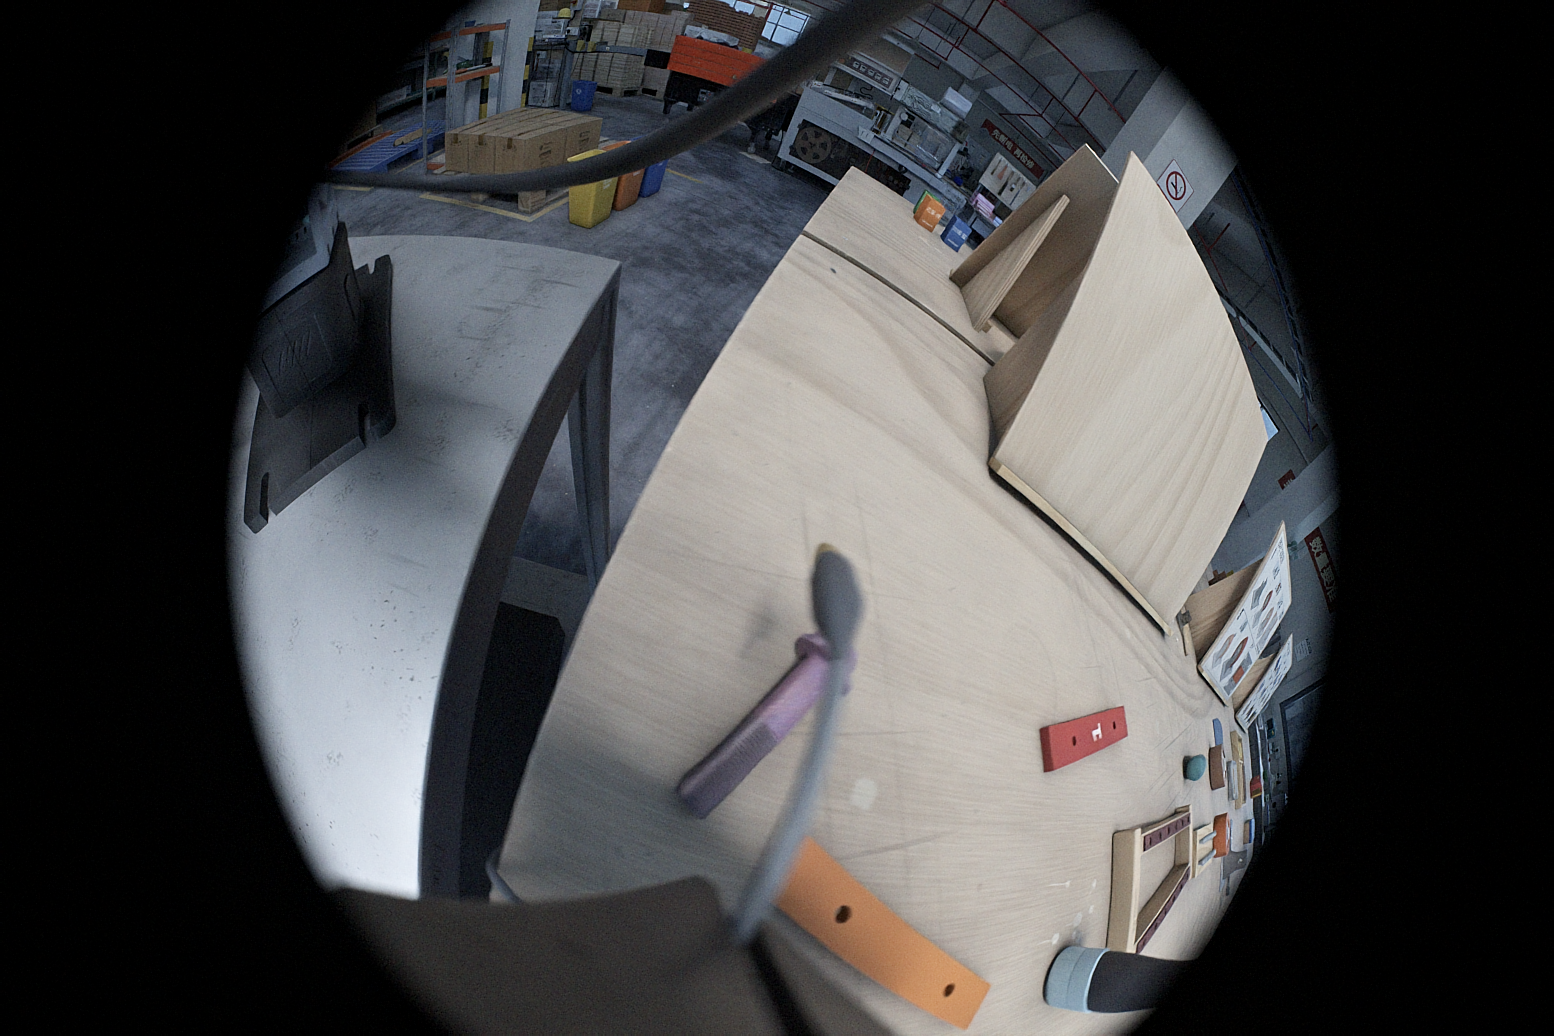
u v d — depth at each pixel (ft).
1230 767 1.224
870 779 0.476
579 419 1.192
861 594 0.249
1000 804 0.528
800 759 0.456
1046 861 0.502
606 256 4.843
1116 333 0.751
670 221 5.996
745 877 0.363
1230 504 0.923
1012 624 0.731
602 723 0.385
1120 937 0.406
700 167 8.110
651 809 0.364
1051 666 0.733
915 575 0.673
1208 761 1.074
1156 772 0.776
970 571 0.743
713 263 5.737
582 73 9.754
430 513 0.447
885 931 0.353
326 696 0.254
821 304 0.989
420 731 0.326
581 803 0.335
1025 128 21.164
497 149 3.836
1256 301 7.162
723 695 0.458
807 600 0.565
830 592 0.237
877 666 0.561
